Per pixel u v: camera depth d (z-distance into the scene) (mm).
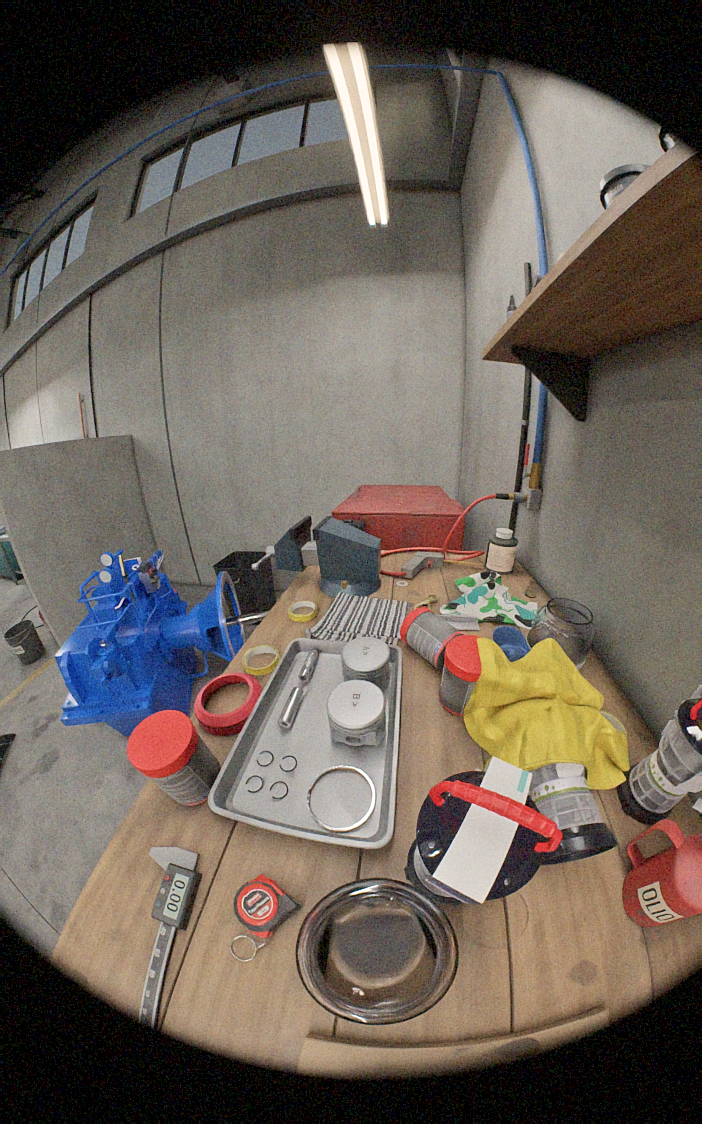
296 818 221
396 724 310
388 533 1066
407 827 216
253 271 1354
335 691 318
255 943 101
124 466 1926
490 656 323
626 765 219
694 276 100
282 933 115
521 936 103
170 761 186
